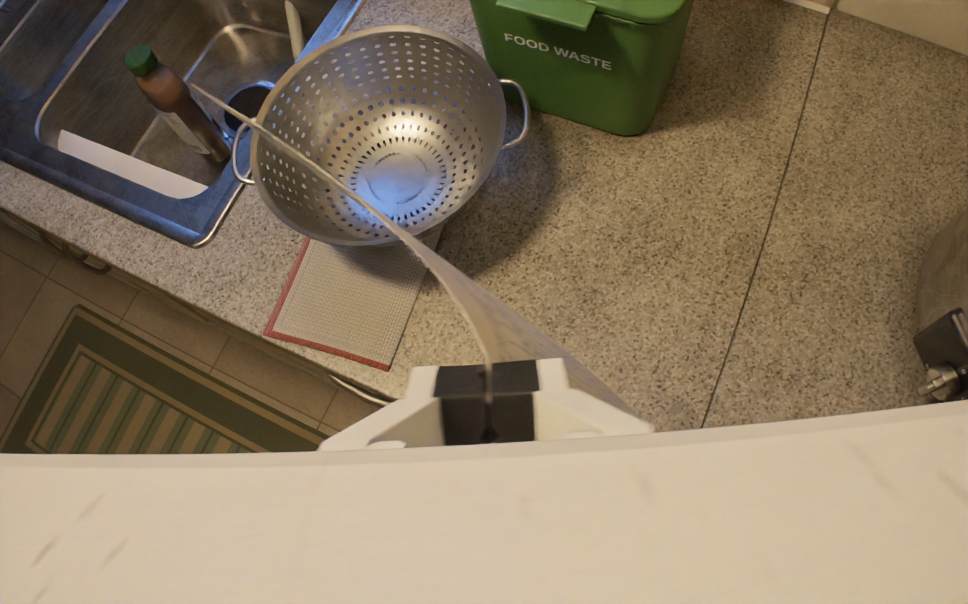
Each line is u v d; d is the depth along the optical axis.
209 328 1.696
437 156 0.718
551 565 0.065
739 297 0.632
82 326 1.738
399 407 0.118
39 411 1.660
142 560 0.068
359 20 0.818
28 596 0.062
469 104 0.677
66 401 1.661
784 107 0.703
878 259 0.629
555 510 0.073
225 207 0.733
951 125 0.673
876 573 0.058
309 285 0.686
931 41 0.716
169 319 1.719
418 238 0.650
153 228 0.736
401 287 0.674
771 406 0.591
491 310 0.181
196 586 0.064
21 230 1.649
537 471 0.081
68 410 1.651
